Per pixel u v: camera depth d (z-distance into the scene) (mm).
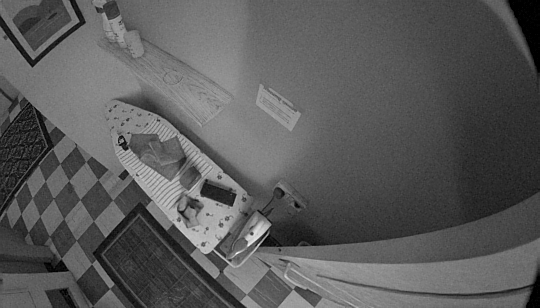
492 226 55
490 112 88
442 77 147
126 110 1155
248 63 469
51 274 1324
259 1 305
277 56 388
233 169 1160
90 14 702
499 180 99
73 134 1131
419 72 179
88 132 1232
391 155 323
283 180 776
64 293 1496
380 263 217
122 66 1104
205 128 1020
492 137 98
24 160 2061
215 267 1671
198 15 444
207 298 1579
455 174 200
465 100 127
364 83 278
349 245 330
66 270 1633
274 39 357
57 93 858
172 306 1555
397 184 349
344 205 577
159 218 1818
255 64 454
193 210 895
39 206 1855
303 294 1560
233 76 553
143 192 1900
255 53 426
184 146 1062
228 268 1666
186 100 620
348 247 330
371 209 478
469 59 88
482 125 112
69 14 611
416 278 170
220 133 928
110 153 1559
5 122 2342
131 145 1070
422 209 314
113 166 1697
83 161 2025
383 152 337
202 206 942
